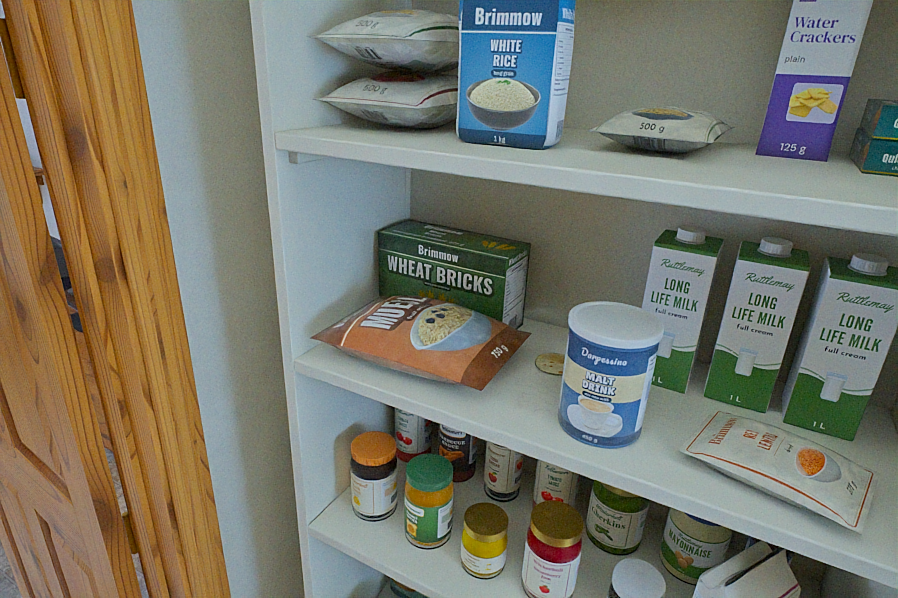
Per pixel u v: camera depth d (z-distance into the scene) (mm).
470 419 656
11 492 1309
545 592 755
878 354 596
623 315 616
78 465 902
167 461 857
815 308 630
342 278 829
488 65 573
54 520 1122
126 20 657
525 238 871
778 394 727
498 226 886
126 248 721
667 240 681
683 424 660
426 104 631
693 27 673
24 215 739
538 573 750
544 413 671
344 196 792
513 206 863
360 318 752
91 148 672
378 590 1173
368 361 735
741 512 534
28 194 737
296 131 662
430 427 1019
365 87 662
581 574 821
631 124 572
